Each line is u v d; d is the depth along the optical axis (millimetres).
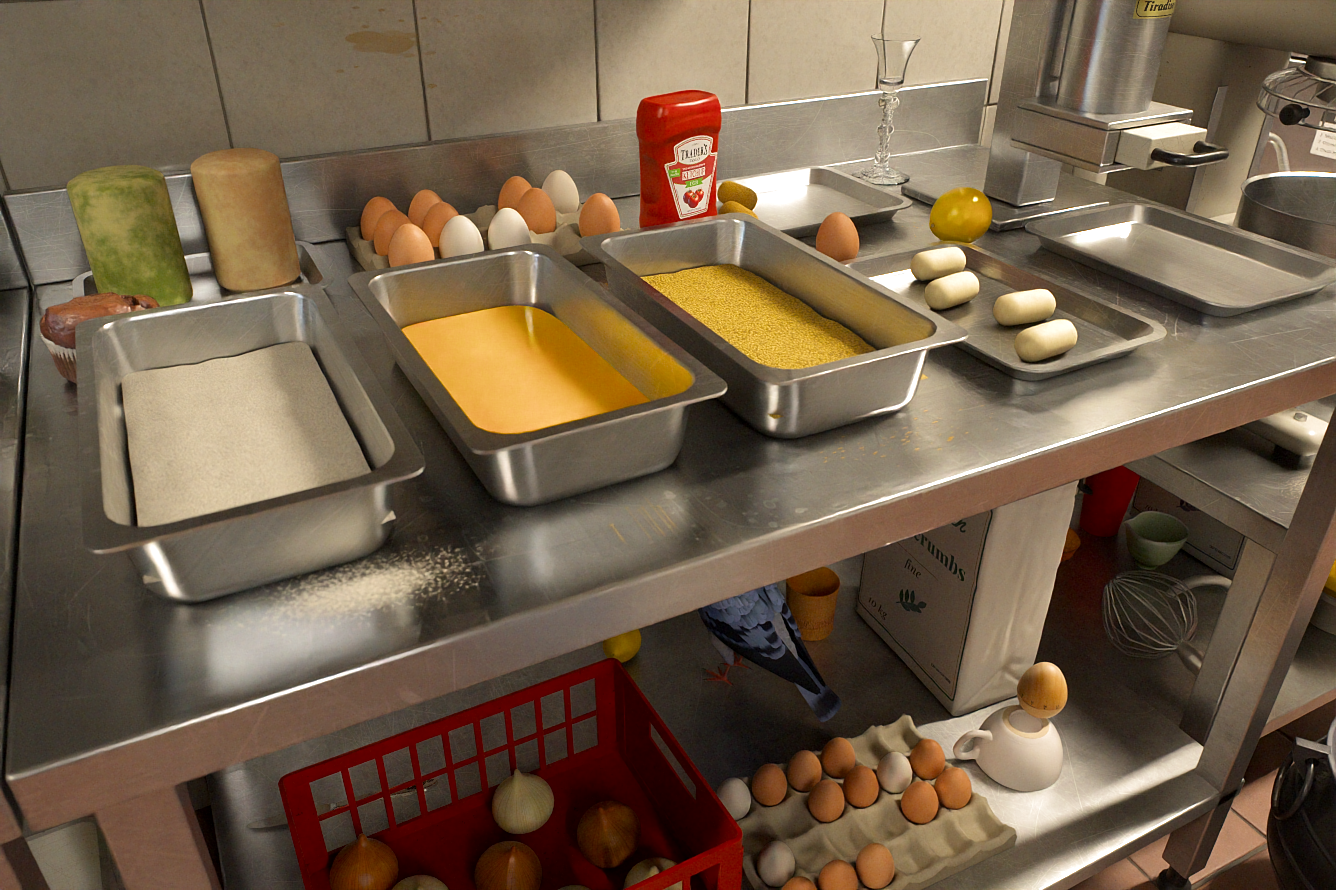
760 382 666
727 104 1259
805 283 878
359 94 1057
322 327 752
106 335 740
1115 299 950
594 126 1171
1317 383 845
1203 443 1332
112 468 595
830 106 1306
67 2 908
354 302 946
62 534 627
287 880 1157
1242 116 1403
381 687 537
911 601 1402
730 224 952
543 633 573
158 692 509
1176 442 787
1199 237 1077
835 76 1312
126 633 547
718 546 615
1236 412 807
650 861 1098
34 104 932
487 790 1228
